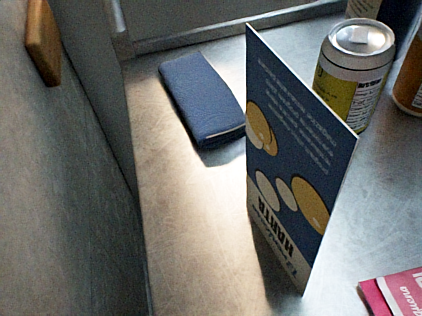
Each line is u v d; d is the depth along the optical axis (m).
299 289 0.329
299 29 0.556
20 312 0.364
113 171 0.986
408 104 0.424
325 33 0.545
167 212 0.392
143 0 0.732
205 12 0.778
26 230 0.412
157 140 0.453
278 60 0.201
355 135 0.165
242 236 0.369
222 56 0.536
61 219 0.525
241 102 0.479
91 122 0.861
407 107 0.427
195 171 0.420
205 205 0.393
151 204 0.400
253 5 0.790
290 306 0.327
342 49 0.350
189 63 0.501
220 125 0.431
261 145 0.274
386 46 0.348
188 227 0.380
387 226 0.363
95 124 0.900
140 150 0.446
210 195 0.400
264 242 0.363
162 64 0.506
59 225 0.512
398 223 0.364
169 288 0.345
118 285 0.765
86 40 0.770
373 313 0.319
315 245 0.255
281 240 0.320
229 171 0.416
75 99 0.764
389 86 0.472
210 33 0.550
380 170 0.401
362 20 0.369
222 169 0.419
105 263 0.702
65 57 0.767
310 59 0.515
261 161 0.288
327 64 0.360
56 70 0.592
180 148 0.442
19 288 0.371
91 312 0.565
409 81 0.409
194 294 0.340
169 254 0.364
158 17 0.765
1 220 0.365
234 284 0.342
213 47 0.550
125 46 0.533
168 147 0.445
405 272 0.322
